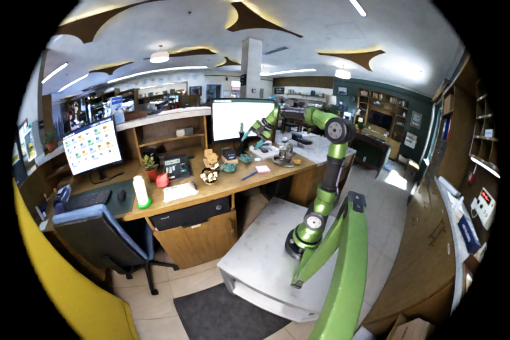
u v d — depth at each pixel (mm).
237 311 633
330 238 218
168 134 1008
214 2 1027
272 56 4054
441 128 689
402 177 2494
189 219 651
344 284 77
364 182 2233
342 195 1883
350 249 108
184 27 1640
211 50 3354
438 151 715
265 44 2975
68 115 2040
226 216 779
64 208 269
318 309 304
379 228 1239
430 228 409
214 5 1110
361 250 104
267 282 426
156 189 627
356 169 2727
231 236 888
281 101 8253
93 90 2975
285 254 543
